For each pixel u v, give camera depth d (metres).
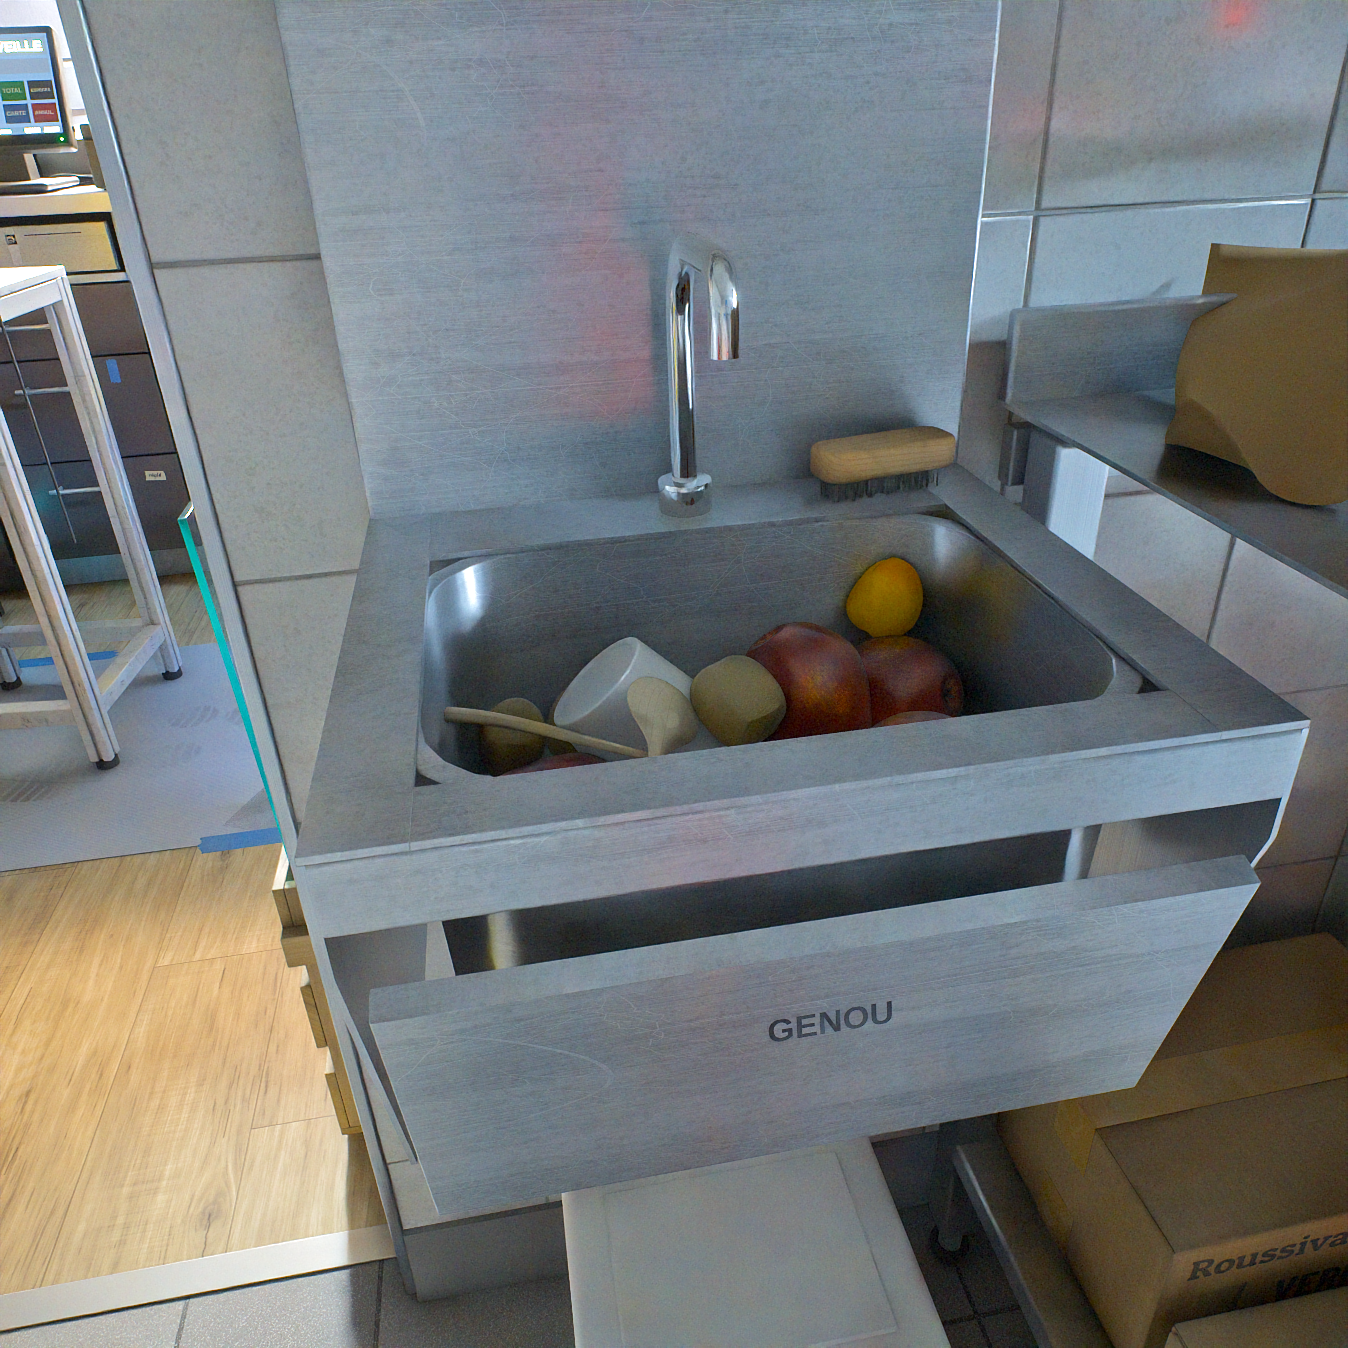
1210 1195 0.764
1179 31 0.645
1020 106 0.649
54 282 1.881
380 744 0.431
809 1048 0.465
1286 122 0.683
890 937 0.419
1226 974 0.950
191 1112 1.299
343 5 0.538
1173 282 0.721
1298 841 1.010
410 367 0.628
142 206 0.592
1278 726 0.421
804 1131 0.521
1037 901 0.432
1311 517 0.506
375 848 0.372
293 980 1.490
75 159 2.630
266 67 0.571
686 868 0.401
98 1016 1.443
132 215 0.590
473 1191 0.498
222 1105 1.306
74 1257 1.139
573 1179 0.510
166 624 2.251
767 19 0.575
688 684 0.569
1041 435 0.689
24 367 2.443
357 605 0.552
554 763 0.525
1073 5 0.628
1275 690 0.913
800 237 0.632
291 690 0.748
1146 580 0.834
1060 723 0.426
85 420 2.010
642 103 0.583
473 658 0.624
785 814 0.397
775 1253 0.808
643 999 0.413
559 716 0.570
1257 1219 0.747
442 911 0.390
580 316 0.631
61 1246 1.150
